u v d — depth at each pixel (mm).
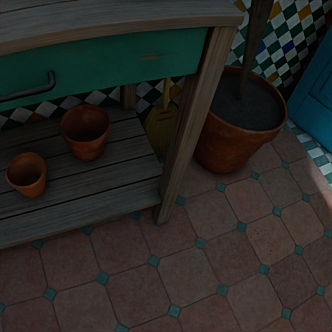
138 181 998
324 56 1220
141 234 1094
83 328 869
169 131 1203
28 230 837
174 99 1312
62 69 407
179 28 429
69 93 450
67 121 954
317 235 1186
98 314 904
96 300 931
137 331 891
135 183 987
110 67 442
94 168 999
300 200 1284
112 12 376
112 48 413
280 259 1104
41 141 1029
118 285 972
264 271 1068
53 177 954
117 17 369
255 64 1320
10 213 857
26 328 834
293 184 1329
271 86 1152
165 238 1098
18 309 864
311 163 1422
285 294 1021
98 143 912
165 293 978
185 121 640
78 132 1030
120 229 1093
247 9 1022
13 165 854
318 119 1431
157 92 1232
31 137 1032
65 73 415
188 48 470
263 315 968
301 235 1177
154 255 1056
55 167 976
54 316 875
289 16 1124
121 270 1005
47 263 975
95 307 916
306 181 1350
